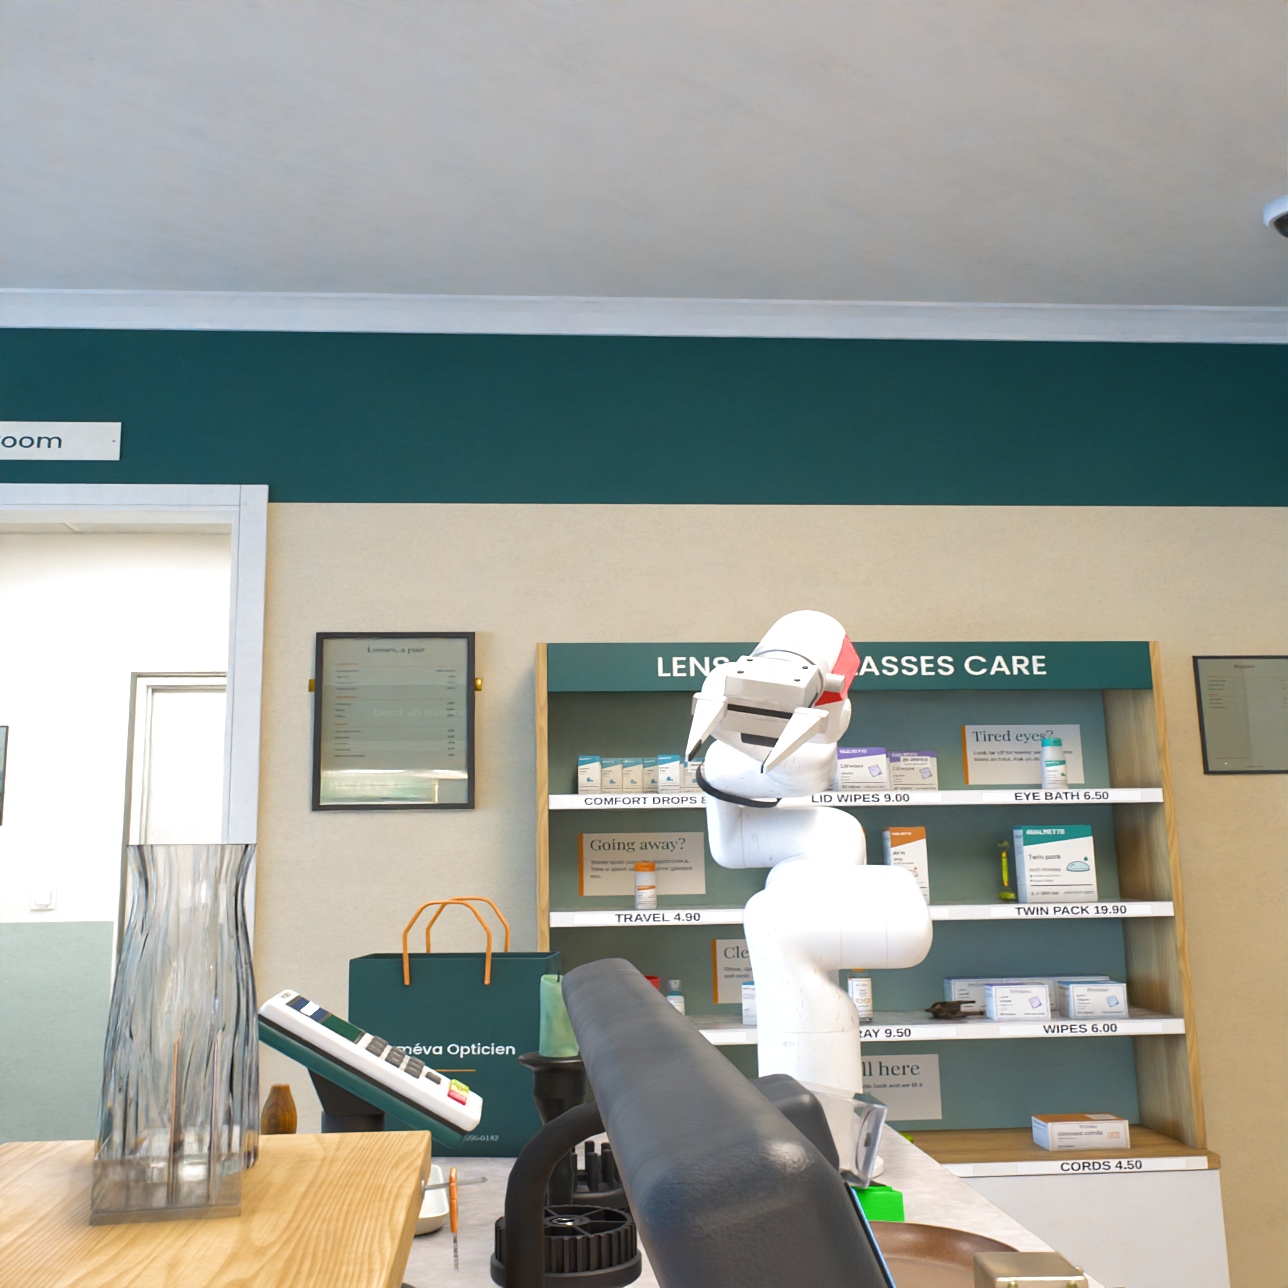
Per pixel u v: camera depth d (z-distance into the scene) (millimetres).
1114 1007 2813
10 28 2130
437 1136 979
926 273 3095
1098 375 3332
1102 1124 2747
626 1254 941
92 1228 656
